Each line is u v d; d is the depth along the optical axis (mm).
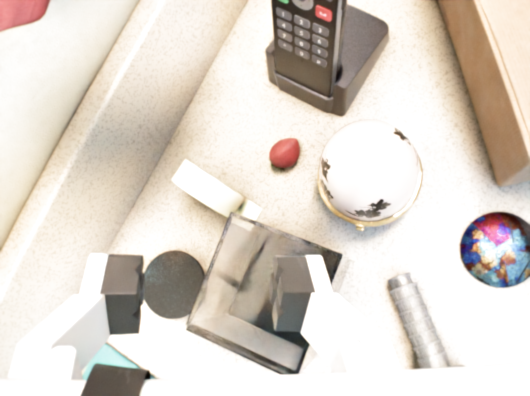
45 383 90
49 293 347
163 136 384
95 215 353
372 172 249
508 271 310
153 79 338
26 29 249
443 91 350
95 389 89
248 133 381
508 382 103
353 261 345
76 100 309
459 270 327
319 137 367
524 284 315
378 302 336
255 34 395
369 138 251
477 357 315
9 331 324
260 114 382
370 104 361
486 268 314
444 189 338
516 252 310
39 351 102
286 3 293
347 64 338
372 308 336
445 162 341
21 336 339
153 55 326
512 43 263
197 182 325
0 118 262
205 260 372
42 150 303
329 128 366
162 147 390
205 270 371
